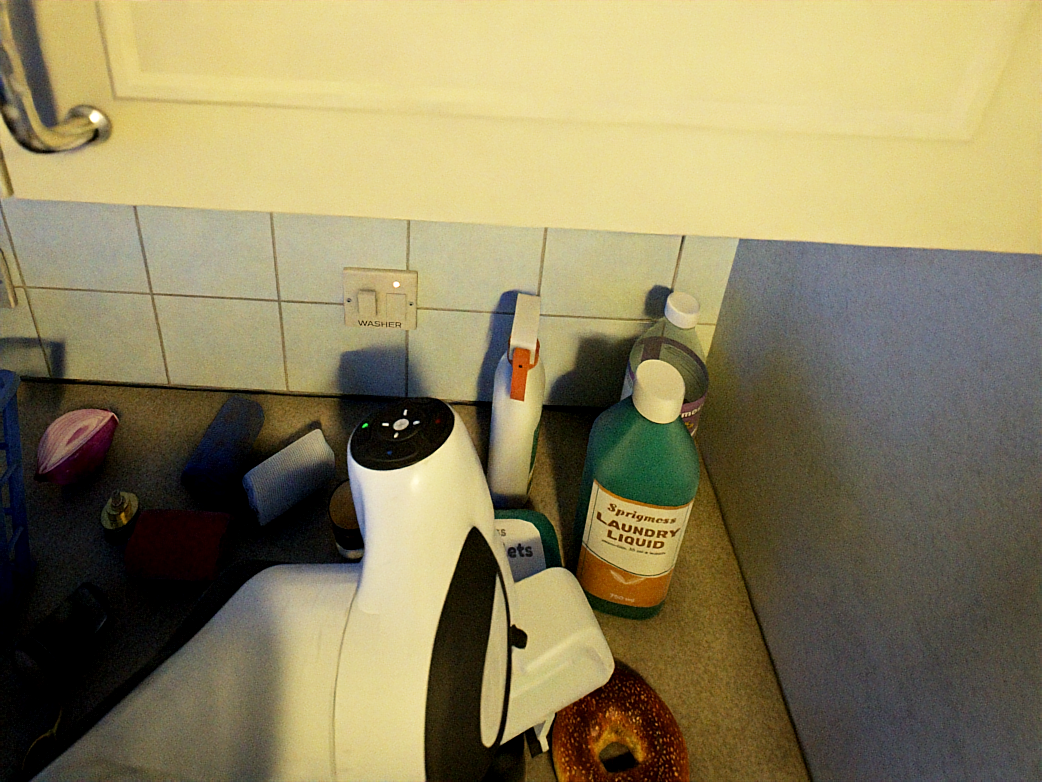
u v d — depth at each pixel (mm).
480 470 408
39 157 286
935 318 396
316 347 754
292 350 757
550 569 485
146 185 290
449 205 291
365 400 781
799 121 266
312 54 261
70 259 710
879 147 273
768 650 576
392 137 277
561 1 248
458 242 687
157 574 576
